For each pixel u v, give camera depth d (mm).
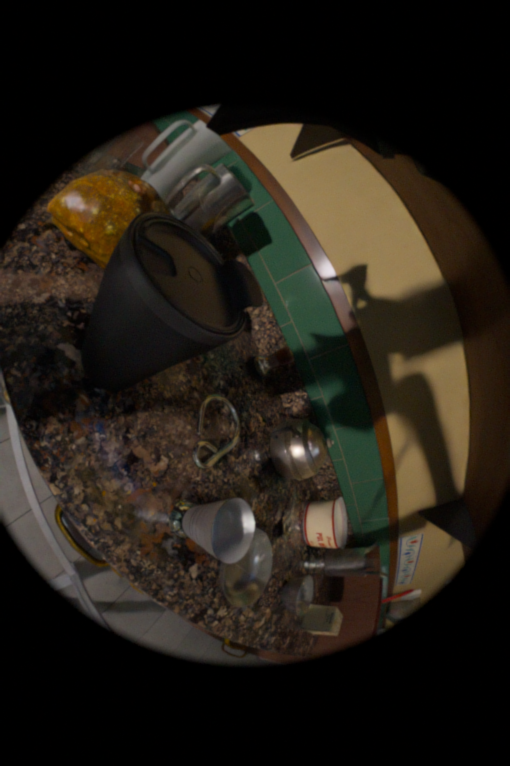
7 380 75
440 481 354
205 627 112
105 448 131
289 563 278
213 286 109
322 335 404
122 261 59
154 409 184
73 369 125
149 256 72
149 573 112
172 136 328
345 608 322
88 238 121
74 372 125
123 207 120
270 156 289
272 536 269
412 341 320
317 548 396
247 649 263
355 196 265
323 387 440
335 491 483
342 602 349
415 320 305
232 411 282
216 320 100
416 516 409
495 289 113
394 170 164
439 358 300
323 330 400
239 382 337
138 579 101
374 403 388
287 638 177
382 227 270
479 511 201
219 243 405
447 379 301
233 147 298
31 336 96
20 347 87
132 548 113
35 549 306
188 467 195
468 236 115
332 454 481
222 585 138
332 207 297
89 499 105
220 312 106
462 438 305
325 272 350
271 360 376
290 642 175
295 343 437
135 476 144
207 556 166
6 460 368
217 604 141
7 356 76
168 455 180
